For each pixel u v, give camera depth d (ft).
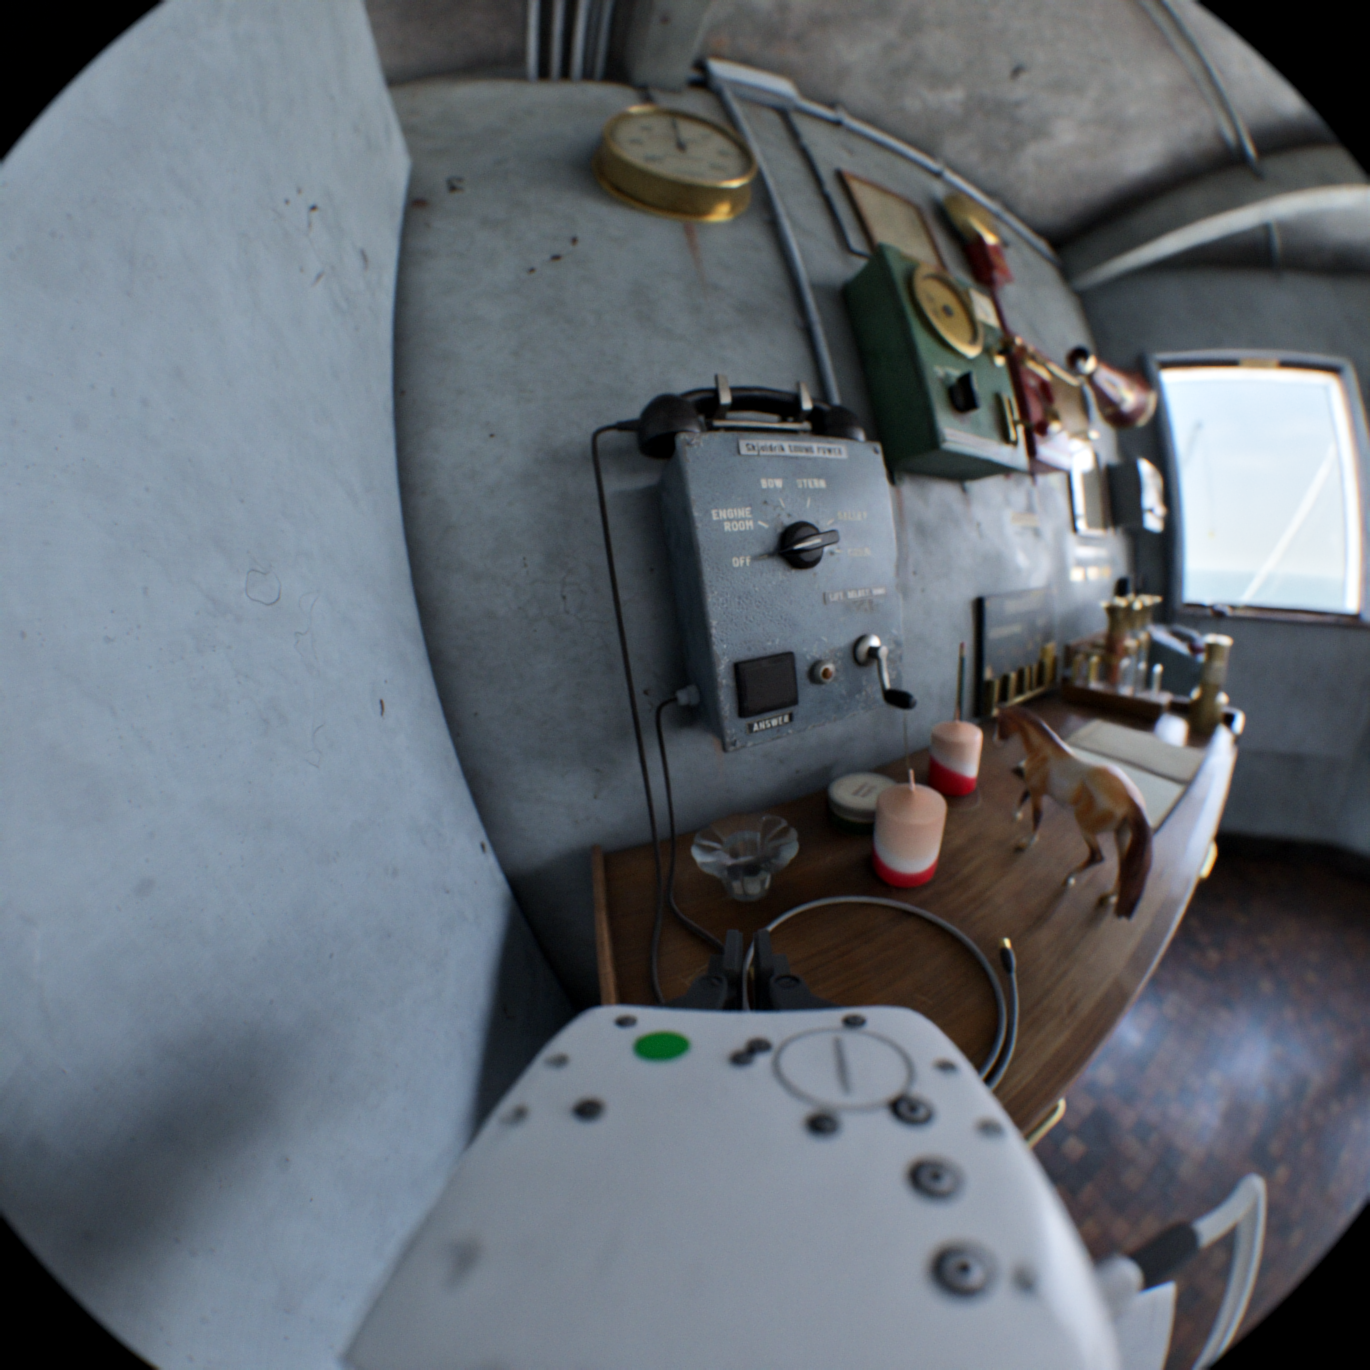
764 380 1.254
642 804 1.488
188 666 0.264
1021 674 1.926
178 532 0.237
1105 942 0.523
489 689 1.251
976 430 1.154
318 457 0.545
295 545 0.497
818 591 1.063
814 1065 0.169
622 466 1.209
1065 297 1.633
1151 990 1.381
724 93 0.685
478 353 0.977
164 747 0.215
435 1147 0.349
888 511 1.074
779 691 1.067
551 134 0.688
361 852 0.567
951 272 1.322
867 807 1.265
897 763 1.755
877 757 1.769
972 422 1.141
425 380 0.951
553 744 1.349
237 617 0.357
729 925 1.018
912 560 1.597
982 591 1.775
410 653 0.970
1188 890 0.474
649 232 0.979
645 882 1.273
